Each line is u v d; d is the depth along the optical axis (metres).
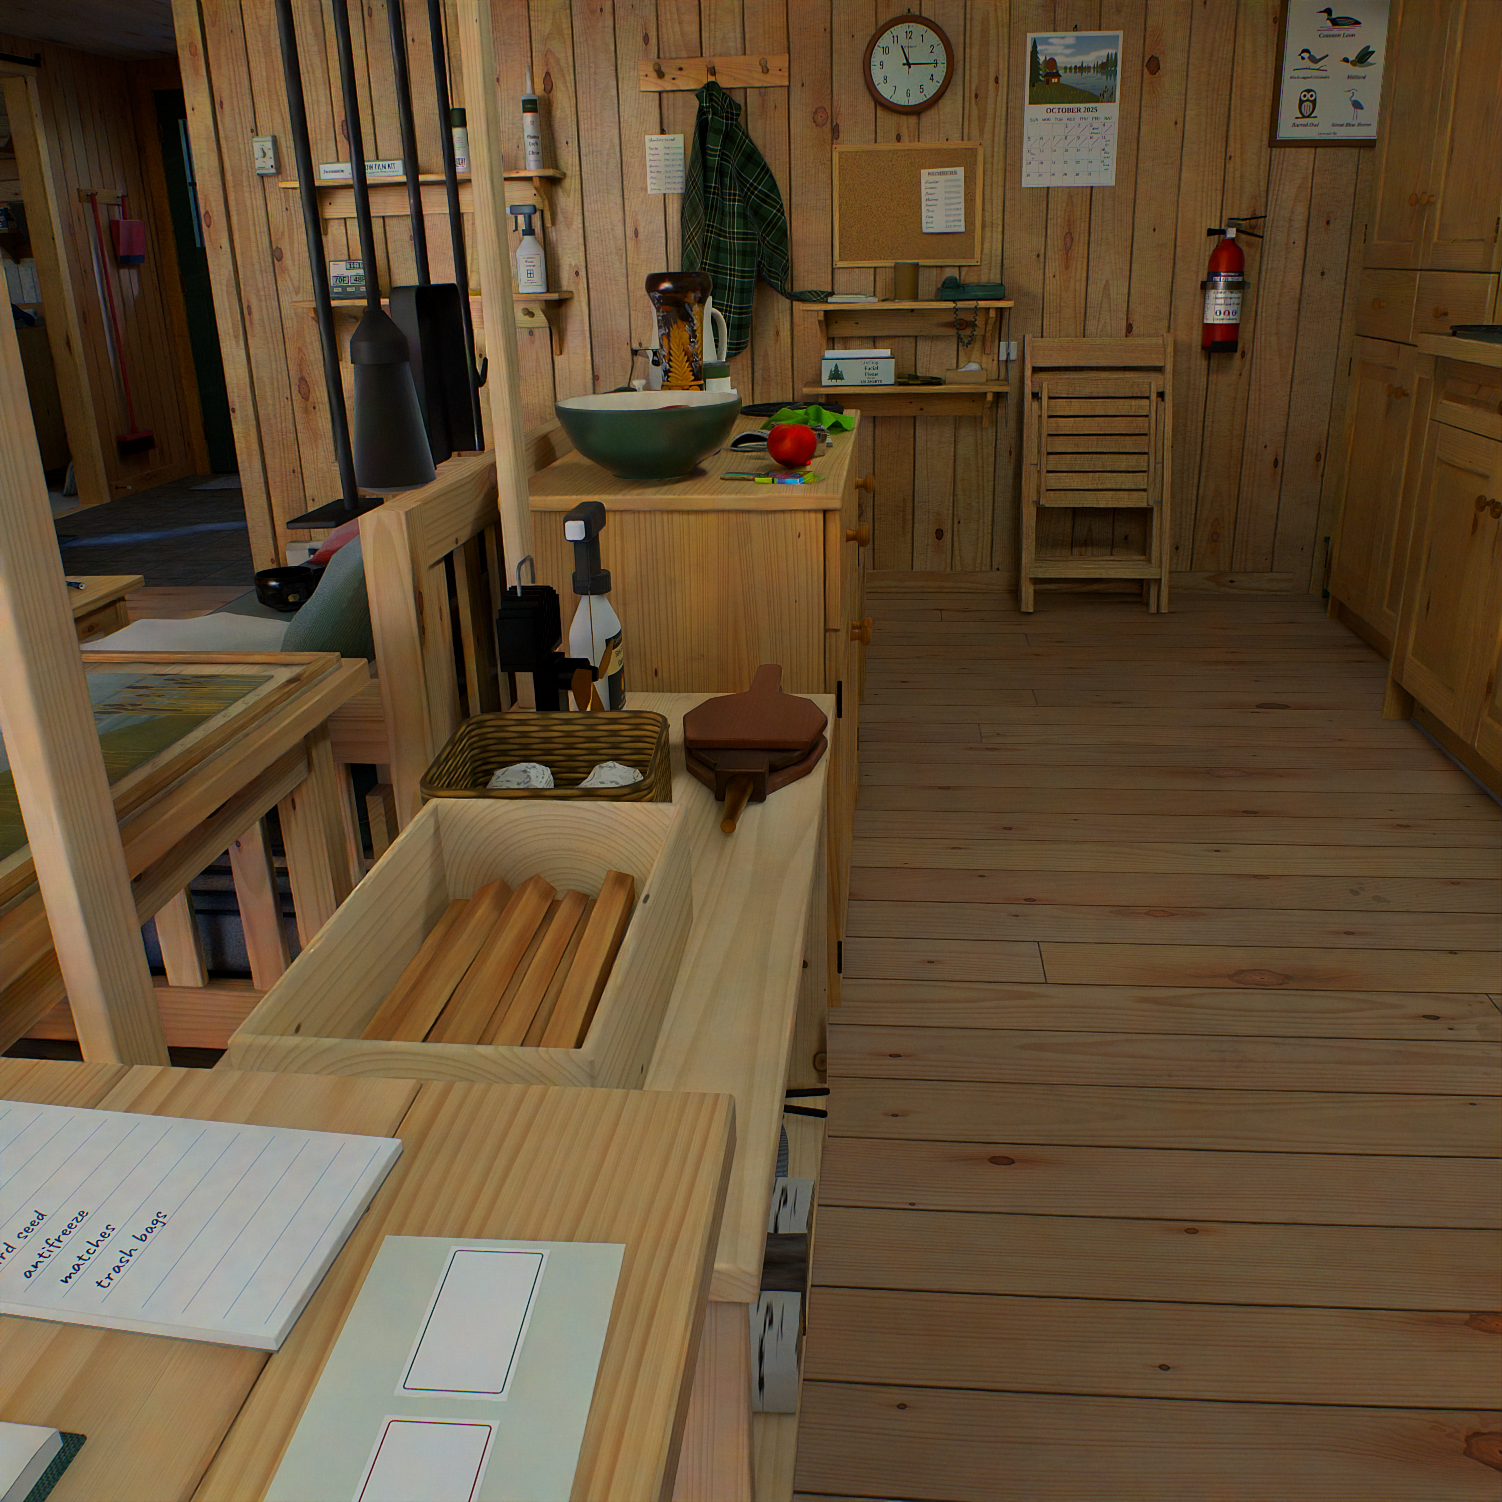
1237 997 1.998
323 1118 0.534
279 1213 0.471
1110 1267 1.472
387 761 1.522
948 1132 1.711
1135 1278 1.455
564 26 3.898
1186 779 2.821
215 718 1.118
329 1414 0.392
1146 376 4.001
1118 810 2.675
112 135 6.580
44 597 0.609
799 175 3.986
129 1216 0.470
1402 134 3.345
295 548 4.525
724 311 4.038
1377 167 3.523
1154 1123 1.715
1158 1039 1.898
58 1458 0.375
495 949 0.872
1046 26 3.769
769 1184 0.719
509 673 1.862
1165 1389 1.308
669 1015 0.877
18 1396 0.400
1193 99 3.798
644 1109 0.536
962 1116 1.742
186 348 7.160
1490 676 2.575
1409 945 2.129
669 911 0.887
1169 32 3.741
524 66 3.949
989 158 3.915
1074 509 4.272
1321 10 3.671
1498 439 2.537
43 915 0.798
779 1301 1.216
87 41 6.044
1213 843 2.518
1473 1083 1.771
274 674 1.235
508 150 4.042
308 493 4.510
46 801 0.621
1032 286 4.034
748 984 0.912
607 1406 0.395
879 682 3.506
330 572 1.628
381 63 3.985
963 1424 1.277
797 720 1.317
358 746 1.519
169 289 7.051
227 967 1.732
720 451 1.904
